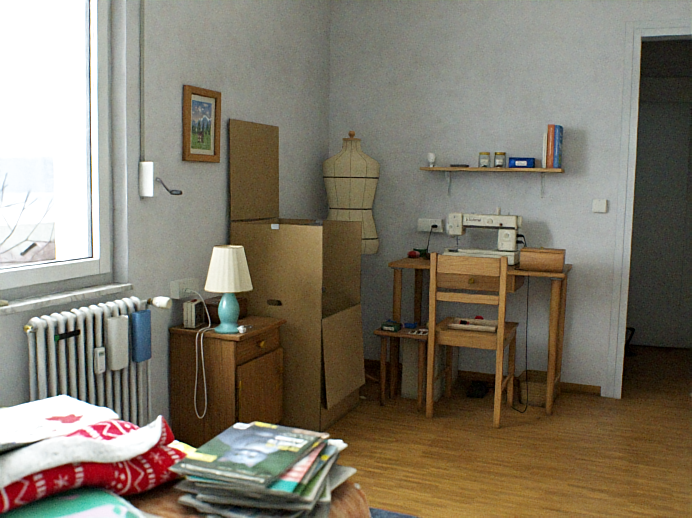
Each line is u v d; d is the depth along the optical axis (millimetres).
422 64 4192
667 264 5136
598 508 2556
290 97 3952
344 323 3476
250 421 2998
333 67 4417
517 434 3335
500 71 4016
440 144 4195
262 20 3609
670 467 2938
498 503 2596
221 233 3373
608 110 3807
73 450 1289
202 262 3238
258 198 3612
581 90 3853
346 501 1487
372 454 3064
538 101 3949
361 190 4066
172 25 2919
